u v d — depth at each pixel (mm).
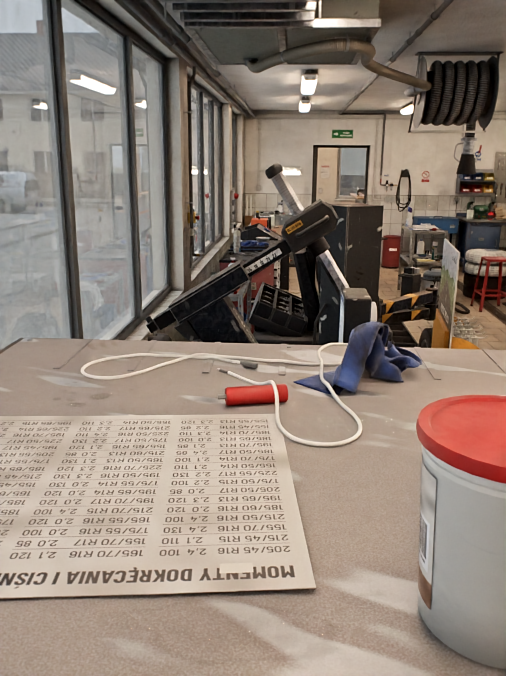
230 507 647
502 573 421
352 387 963
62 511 639
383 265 11072
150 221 5069
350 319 1915
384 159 10906
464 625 447
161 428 837
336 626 487
